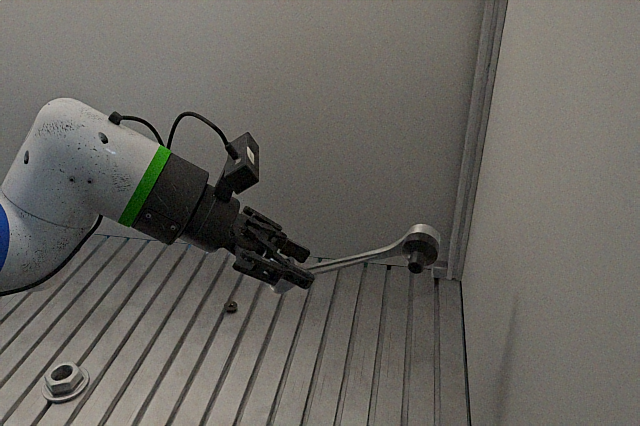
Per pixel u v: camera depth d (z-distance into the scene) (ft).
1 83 3.542
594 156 1.228
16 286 1.955
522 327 1.765
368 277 3.613
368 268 3.698
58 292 3.477
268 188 3.592
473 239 3.164
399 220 3.540
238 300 3.412
